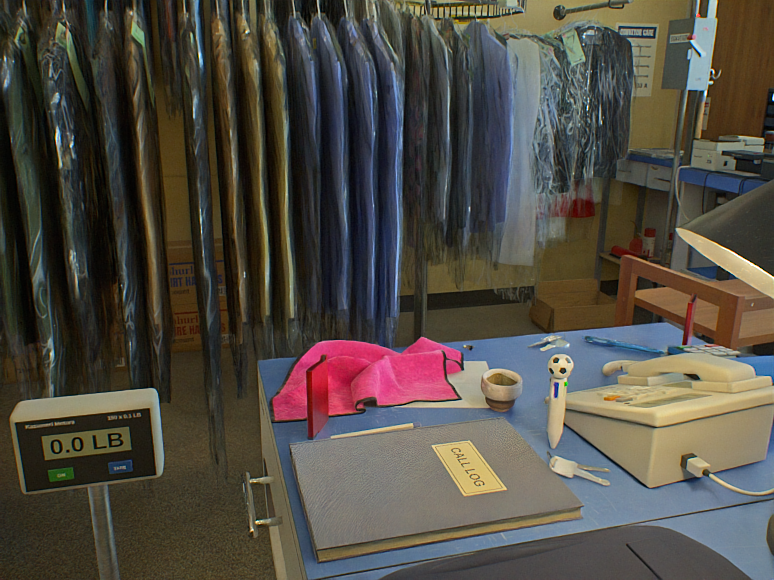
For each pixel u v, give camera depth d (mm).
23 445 1086
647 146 4156
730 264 622
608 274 4342
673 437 773
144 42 1547
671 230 3821
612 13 3859
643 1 3887
